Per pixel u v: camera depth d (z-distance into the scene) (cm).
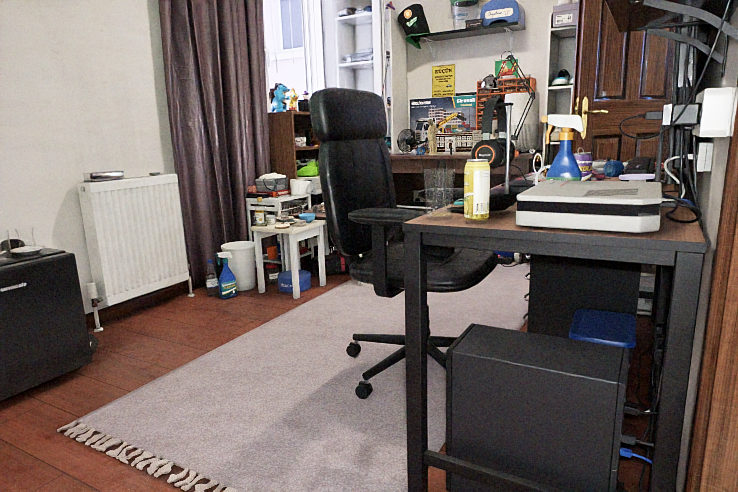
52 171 230.1
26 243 223.1
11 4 210.1
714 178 100.9
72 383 193.3
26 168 220.5
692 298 85.8
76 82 236.1
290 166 343.8
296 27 563.1
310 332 233.4
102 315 256.1
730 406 75.9
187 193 296.0
